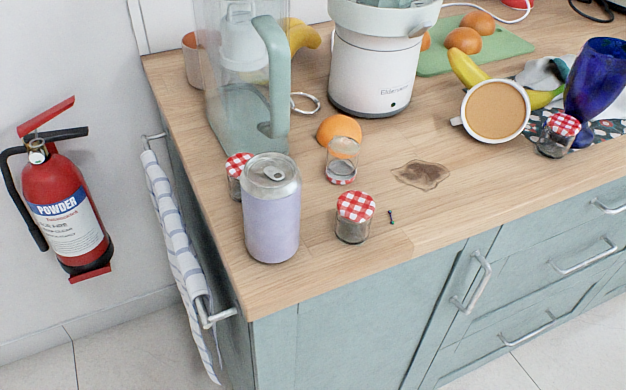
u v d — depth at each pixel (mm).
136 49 879
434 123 739
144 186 1105
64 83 863
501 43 929
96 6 798
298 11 961
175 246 685
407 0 656
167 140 976
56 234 921
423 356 936
